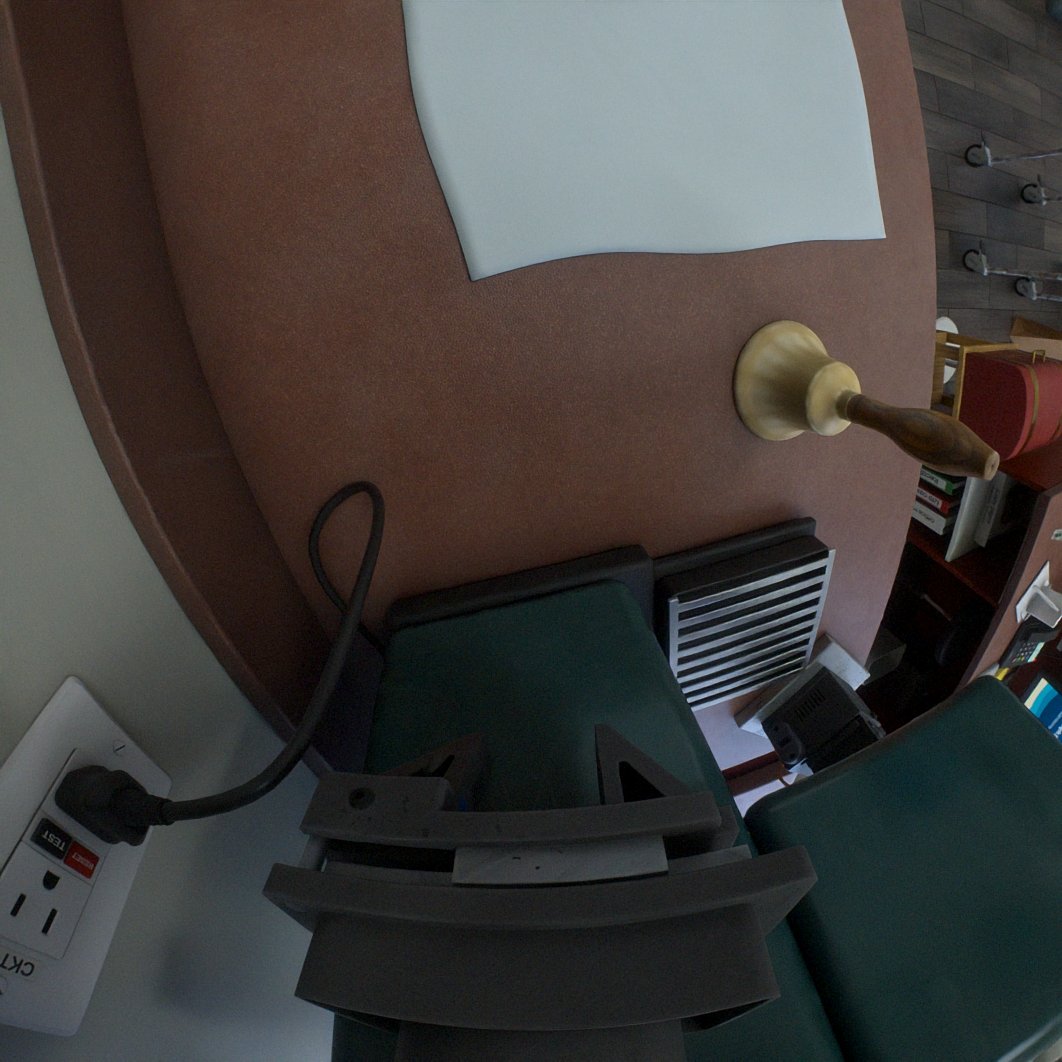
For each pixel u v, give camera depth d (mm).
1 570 87
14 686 81
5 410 92
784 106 164
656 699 179
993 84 594
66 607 114
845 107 160
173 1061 60
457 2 130
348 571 286
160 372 172
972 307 1052
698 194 194
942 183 829
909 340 242
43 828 68
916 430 142
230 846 156
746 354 237
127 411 148
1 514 89
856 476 293
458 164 180
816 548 273
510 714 190
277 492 254
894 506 312
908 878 78
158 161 147
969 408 764
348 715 302
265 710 221
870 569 344
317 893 59
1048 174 731
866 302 228
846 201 193
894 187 186
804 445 276
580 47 149
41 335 108
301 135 160
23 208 84
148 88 121
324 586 279
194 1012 81
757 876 53
